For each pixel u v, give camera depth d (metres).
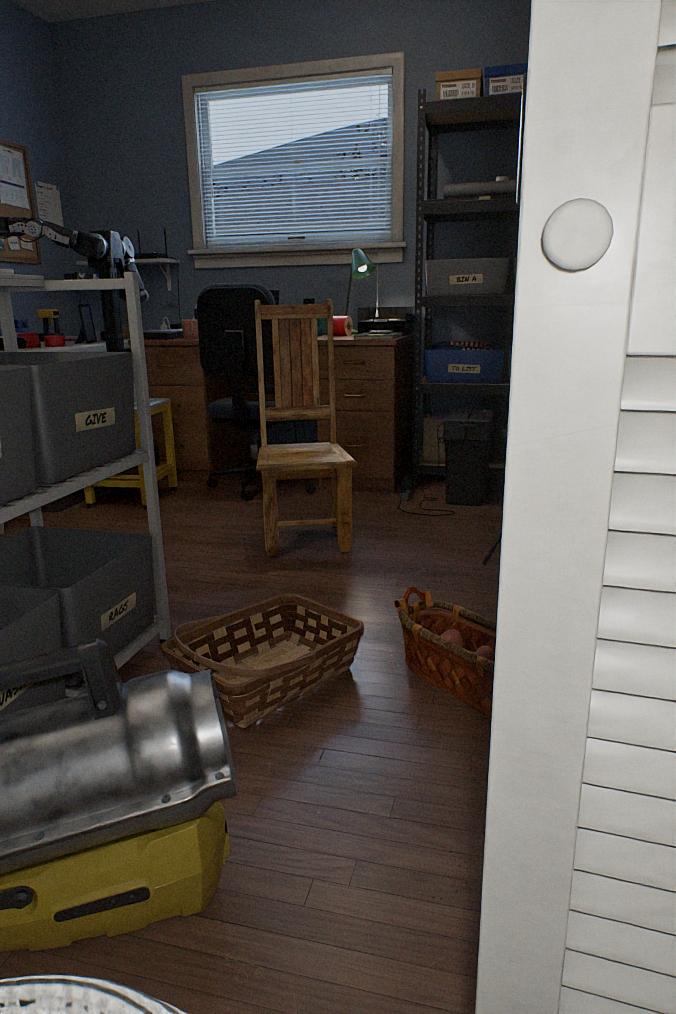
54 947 1.027
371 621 2.081
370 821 1.282
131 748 0.974
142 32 3.760
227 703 1.530
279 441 4.230
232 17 3.624
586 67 0.313
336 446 2.772
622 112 0.313
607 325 0.339
